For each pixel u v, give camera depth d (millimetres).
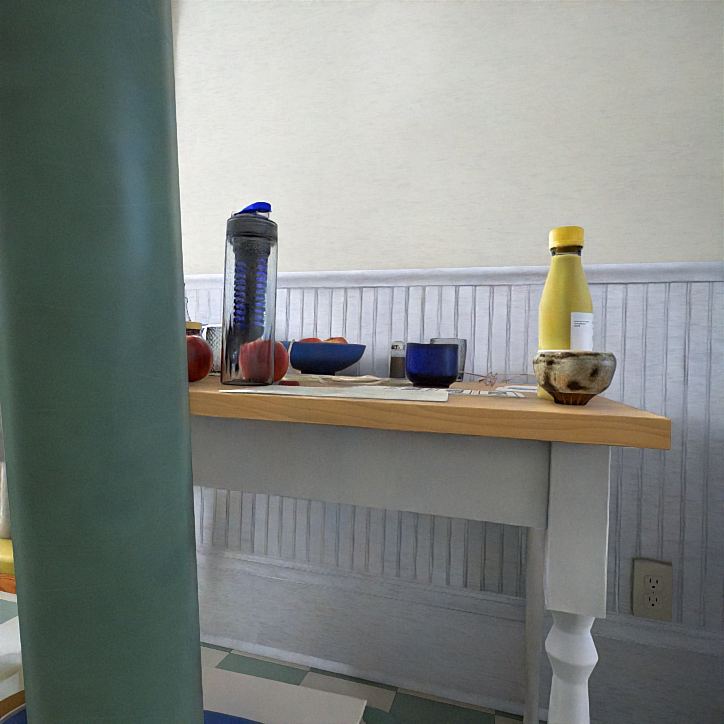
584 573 419
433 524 1196
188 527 75
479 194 1181
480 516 455
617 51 1098
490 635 1139
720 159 1036
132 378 62
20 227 56
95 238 57
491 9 1180
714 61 1042
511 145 1161
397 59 1247
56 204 56
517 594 1135
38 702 67
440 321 1200
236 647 1317
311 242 1308
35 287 57
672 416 1050
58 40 54
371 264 1258
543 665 1104
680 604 1040
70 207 56
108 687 65
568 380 454
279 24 1347
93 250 57
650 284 1066
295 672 1230
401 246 1235
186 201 1425
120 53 57
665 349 1056
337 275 1262
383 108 1255
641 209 1078
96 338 59
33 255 56
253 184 1362
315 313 1296
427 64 1224
